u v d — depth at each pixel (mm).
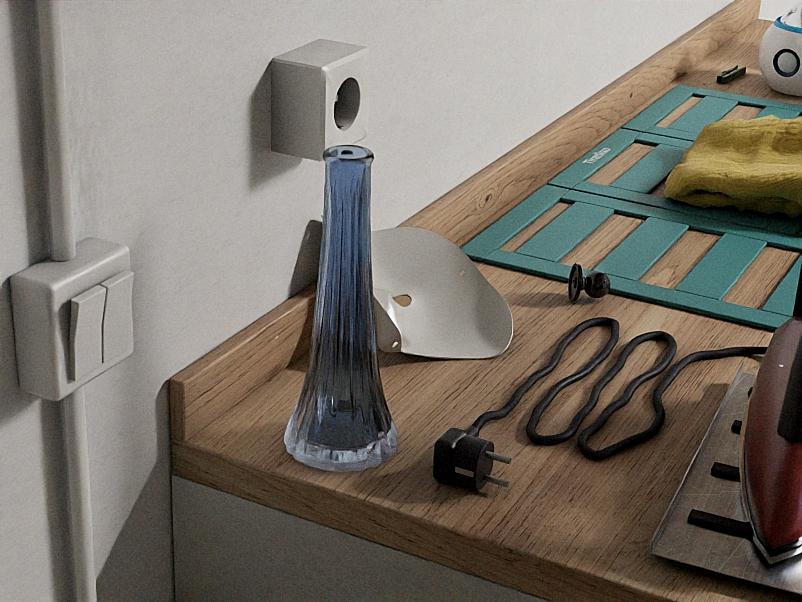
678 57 2005
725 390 1184
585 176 1628
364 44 1217
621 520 1004
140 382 1034
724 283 1370
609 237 1477
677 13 2009
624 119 1843
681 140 1758
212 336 1107
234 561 1096
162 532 1107
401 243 1280
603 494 1033
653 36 1934
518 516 1003
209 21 1008
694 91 1954
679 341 1264
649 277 1388
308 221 1201
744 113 1886
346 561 1042
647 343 1258
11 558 947
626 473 1060
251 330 1138
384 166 1303
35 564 972
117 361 943
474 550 983
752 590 935
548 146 1624
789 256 1450
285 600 1085
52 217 886
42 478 957
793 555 946
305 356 1211
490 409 1140
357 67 1117
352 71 1111
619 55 1825
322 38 1152
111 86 927
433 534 995
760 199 1525
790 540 944
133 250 989
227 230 1091
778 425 978
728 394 1141
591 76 1748
